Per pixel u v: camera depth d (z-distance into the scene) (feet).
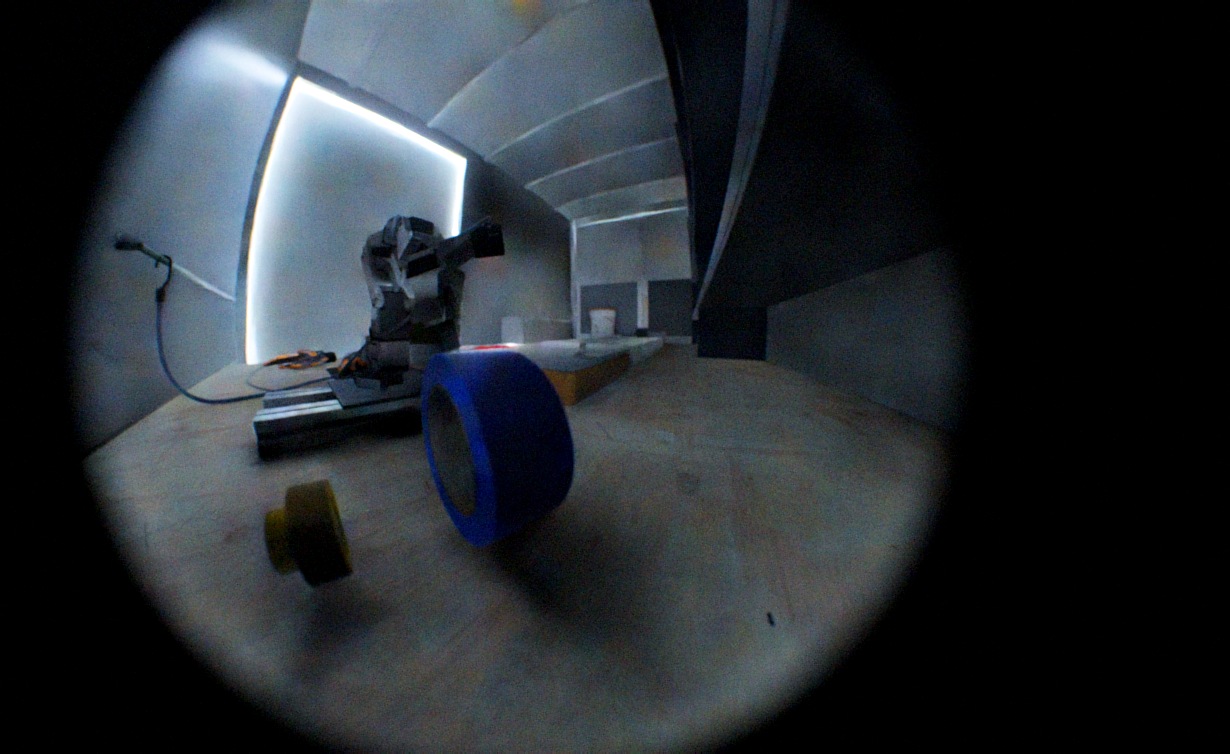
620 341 3.706
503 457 0.298
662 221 7.846
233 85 0.790
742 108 0.337
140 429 0.391
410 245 0.740
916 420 0.430
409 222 0.791
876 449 0.396
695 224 3.082
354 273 3.889
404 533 0.393
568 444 0.369
